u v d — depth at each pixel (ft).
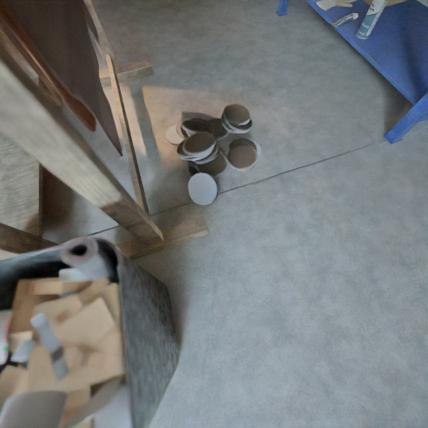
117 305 1.330
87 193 1.538
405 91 3.401
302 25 5.181
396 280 2.783
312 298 2.728
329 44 4.845
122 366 1.201
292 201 3.288
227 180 3.477
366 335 2.546
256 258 2.954
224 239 3.078
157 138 3.883
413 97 3.332
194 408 2.324
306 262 2.911
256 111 4.076
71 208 3.360
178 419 2.291
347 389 2.348
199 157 3.108
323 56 4.679
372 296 2.715
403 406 2.275
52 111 1.023
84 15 2.738
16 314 1.290
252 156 3.428
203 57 4.797
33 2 1.332
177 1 5.826
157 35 5.203
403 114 3.930
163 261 2.978
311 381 2.386
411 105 4.013
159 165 3.640
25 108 0.926
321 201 3.272
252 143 3.610
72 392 1.216
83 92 1.712
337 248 2.975
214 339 2.579
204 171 3.192
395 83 3.503
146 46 5.034
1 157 3.066
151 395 1.370
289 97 4.201
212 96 4.280
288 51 4.788
